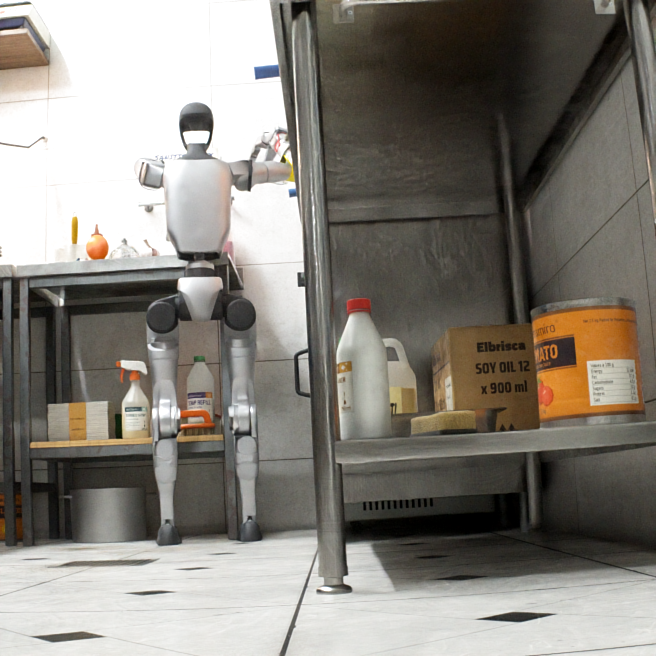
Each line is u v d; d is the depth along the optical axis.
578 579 1.255
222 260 3.104
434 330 2.574
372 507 2.913
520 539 2.183
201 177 2.953
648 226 1.626
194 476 3.540
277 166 3.059
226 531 3.504
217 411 3.578
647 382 1.676
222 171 2.969
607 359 1.349
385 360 1.396
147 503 3.527
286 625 1.002
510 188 2.509
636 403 1.355
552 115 2.006
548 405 1.385
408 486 2.507
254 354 2.955
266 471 3.537
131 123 3.774
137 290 3.560
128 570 1.861
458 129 2.069
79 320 3.647
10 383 3.069
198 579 1.608
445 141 2.140
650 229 1.617
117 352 3.623
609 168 1.834
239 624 1.025
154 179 2.981
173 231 2.926
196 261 2.945
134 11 3.855
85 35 3.843
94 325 3.642
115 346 3.627
